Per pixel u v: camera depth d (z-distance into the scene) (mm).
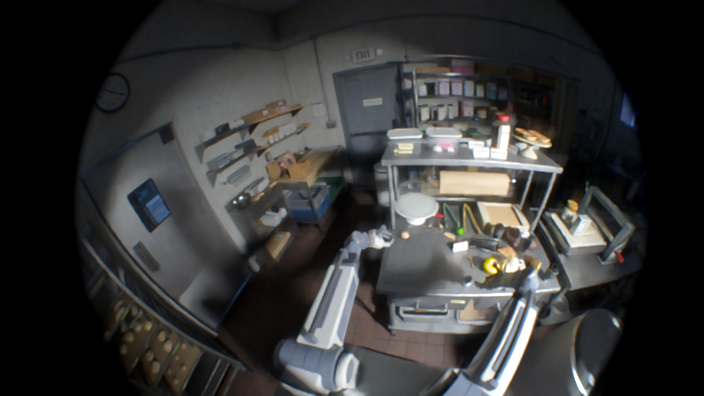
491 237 914
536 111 1732
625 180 993
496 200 2537
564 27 716
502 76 1413
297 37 1984
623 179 1001
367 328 1435
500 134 691
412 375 354
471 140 828
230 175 1629
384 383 349
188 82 1008
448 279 777
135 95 553
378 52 1938
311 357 292
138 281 678
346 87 2479
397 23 1655
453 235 977
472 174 804
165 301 913
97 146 351
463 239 953
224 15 1024
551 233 796
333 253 2250
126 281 519
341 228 2624
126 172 660
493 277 556
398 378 355
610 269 410
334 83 2373
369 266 2007
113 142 481
